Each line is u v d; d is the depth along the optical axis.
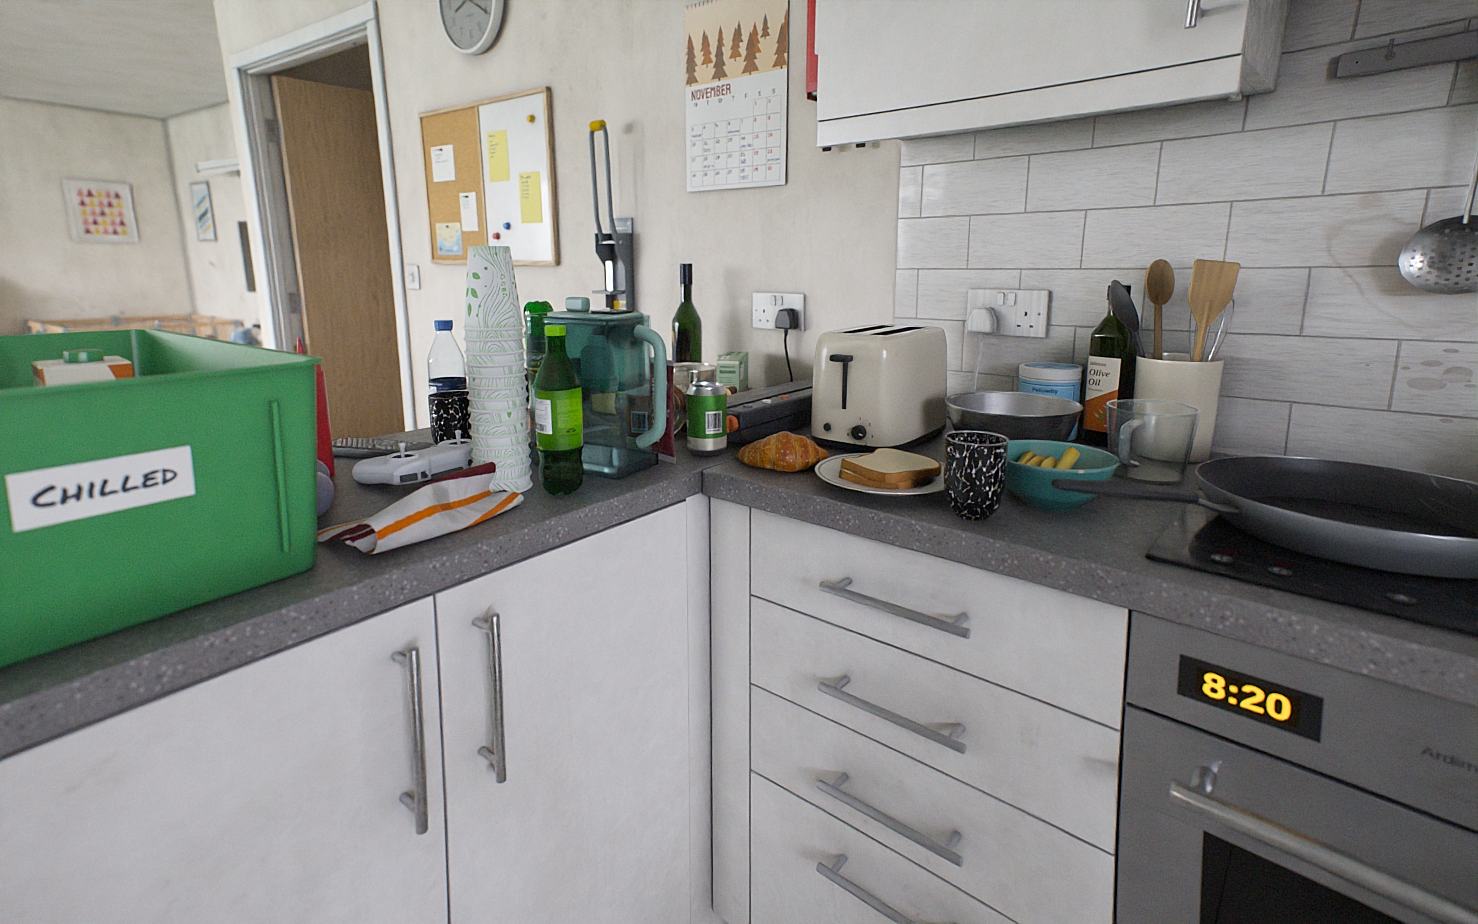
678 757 1.194
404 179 2.765
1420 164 1.071
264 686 0.719
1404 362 1.104
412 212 2.764
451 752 0.879
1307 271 1.153
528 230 2.326
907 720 0.956
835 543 1.037
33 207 6.592
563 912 1.043
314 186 3.694
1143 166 1.263
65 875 0.635
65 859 0.633
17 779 0.605
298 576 0.791
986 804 0.947
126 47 4.736
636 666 1.098
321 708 0.761
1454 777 0.676
